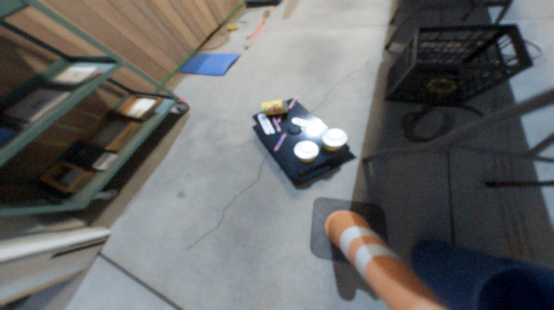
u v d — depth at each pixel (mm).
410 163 656
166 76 1314
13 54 693
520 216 513
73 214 850
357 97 879
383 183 638
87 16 847
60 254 605
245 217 674
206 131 969
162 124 1080
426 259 447
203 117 1037
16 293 532
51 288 680
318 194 664
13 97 699
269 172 756
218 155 862
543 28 872
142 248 692
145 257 671
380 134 745
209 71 1268
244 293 549
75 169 780
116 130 939
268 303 524
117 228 761
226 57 1308
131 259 677
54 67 773
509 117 221
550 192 528
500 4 1035
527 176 561
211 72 1258
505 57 813
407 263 509
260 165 784
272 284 547
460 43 933
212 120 1007
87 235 685
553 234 480
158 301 585
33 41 704
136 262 667
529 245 478
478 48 696
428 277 420
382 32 1124
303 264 558
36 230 657
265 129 688
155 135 1039
